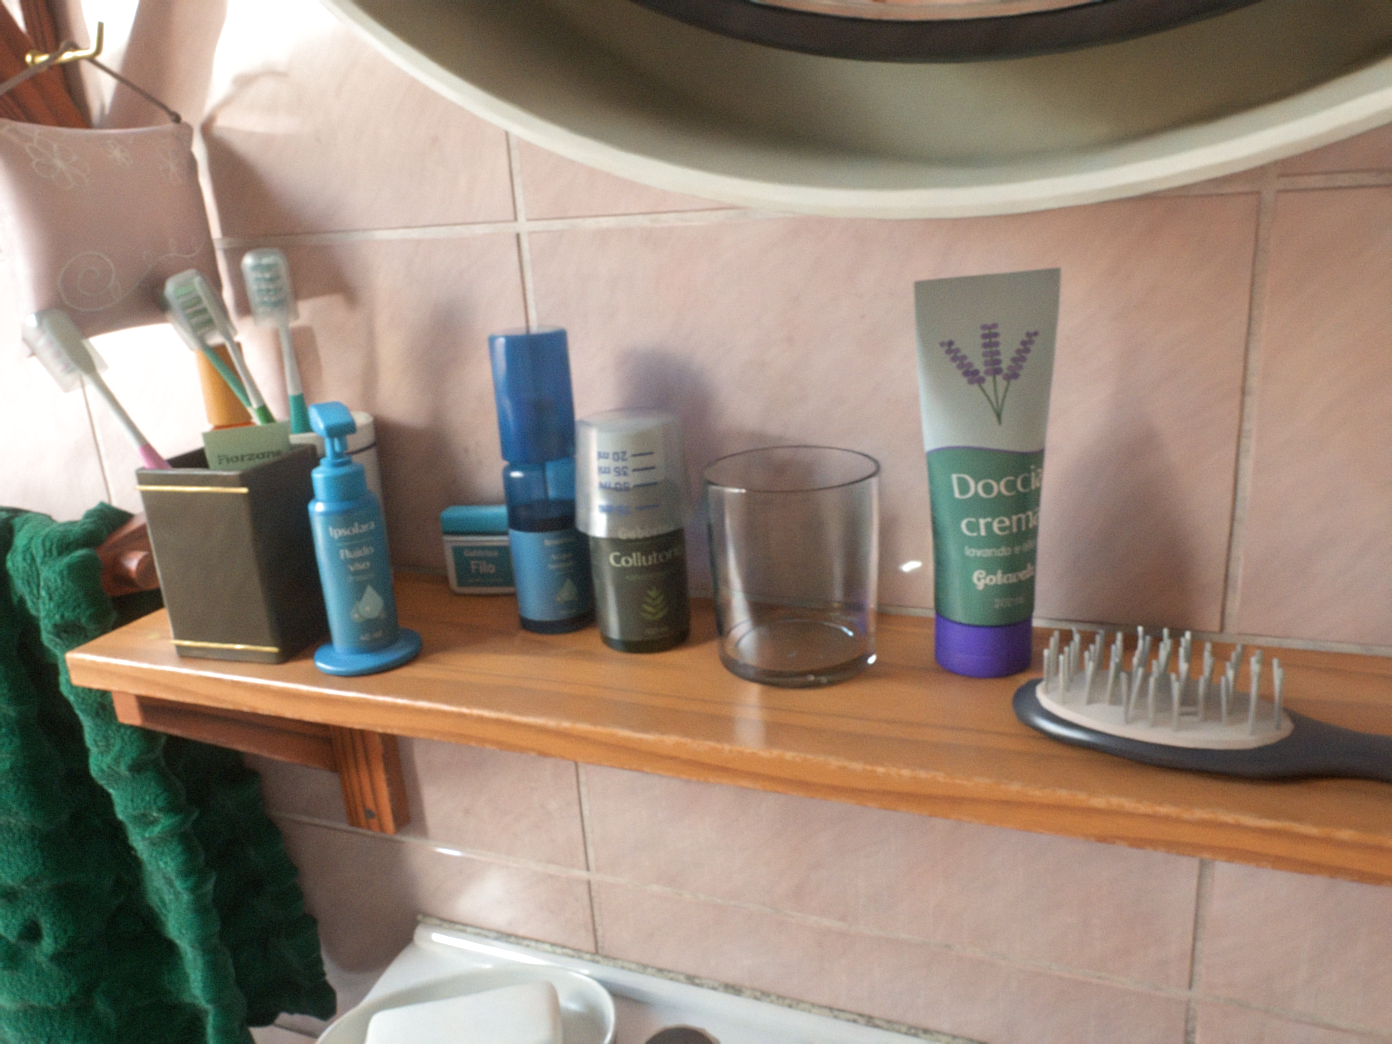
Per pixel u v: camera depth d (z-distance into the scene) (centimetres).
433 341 59.1
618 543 49.0
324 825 74.7
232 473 49.3
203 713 59.2
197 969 64.8
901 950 59.7
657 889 65.2
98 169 52.7
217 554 51.0
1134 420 46.8
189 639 53.2
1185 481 46.8
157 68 60.4
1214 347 44.8
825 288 50.1
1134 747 38.1
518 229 55.3
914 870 57.9
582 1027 63.6
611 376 55.7
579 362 56.1
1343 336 42.9
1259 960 52.1
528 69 40.1
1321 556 45.7
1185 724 37.8
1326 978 51.2
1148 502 47.6
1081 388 47.2
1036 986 57.2
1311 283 42.8
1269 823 34.9
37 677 66.2
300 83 57.3
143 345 67.2
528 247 55.4
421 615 57.4
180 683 52.7
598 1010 63.8
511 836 68.2
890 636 50.8
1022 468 44.1
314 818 74.9
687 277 52.5
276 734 64.5
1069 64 43.1
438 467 61.6
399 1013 61.2
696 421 54.6
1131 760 38.9
